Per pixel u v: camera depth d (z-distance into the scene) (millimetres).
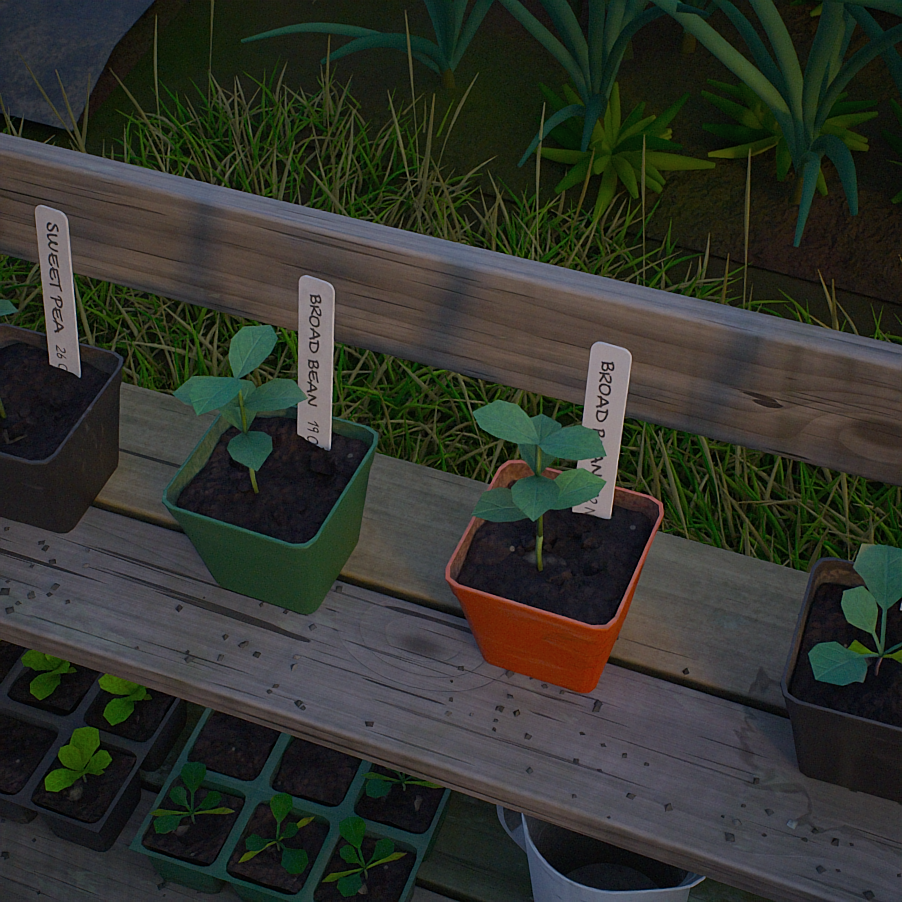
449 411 2620
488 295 963
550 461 820
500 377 1008
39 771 1211
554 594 852
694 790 857
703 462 2479
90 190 1034
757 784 858
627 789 859
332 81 3175
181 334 2779
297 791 1195
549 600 849
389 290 992
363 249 976
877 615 840
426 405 2602
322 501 909
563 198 2903
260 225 996
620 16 2842
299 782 1200
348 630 934
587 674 877
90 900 1198
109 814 1185
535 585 856
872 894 814
